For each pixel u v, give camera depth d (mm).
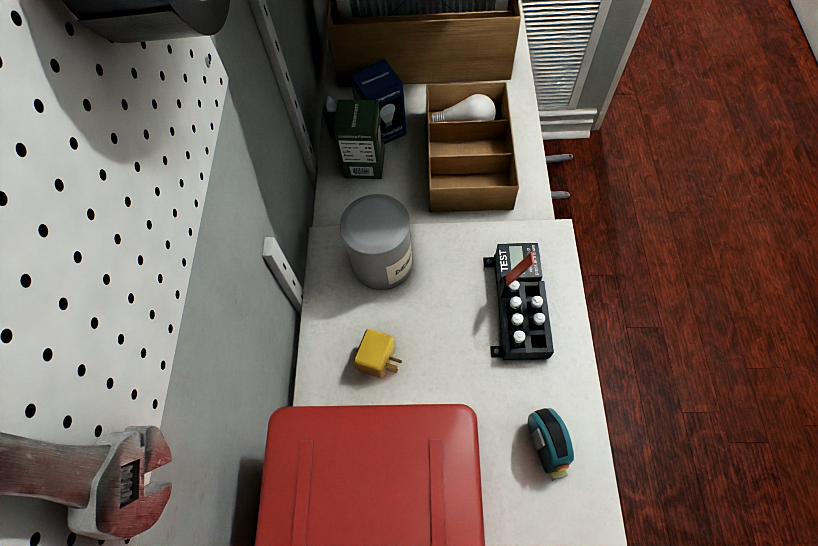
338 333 731
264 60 648
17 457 194
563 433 597
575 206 1804
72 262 256
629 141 1916
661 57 2092
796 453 1425
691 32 2146
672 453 1440
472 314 735
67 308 252
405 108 935
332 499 461
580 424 663
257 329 596
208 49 426
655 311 1623
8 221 217
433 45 884
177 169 367
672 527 1360
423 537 444
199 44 409
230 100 531
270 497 464
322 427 488
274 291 665
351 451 478
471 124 855
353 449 478
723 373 1529
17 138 223
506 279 681
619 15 1512
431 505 453
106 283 283
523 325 692
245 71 578
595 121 1903
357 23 901
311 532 450
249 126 586
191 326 430
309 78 904
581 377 689
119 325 293
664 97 2000
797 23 2141
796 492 1383
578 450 649
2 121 216
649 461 1433
